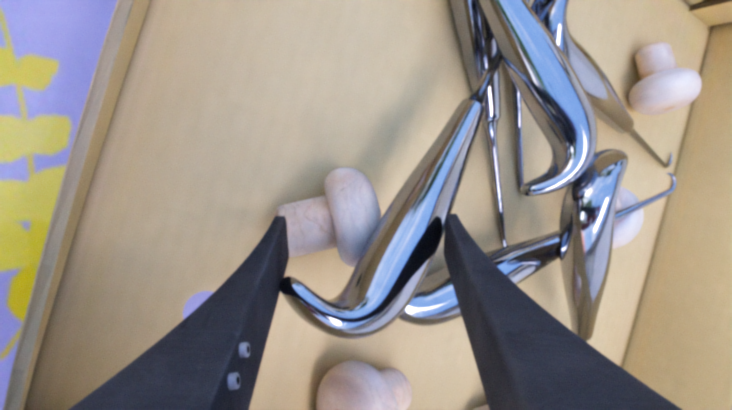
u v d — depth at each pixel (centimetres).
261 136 18.5
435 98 22.2
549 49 18.6
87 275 16.1
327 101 19.6
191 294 17.8
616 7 27.9
